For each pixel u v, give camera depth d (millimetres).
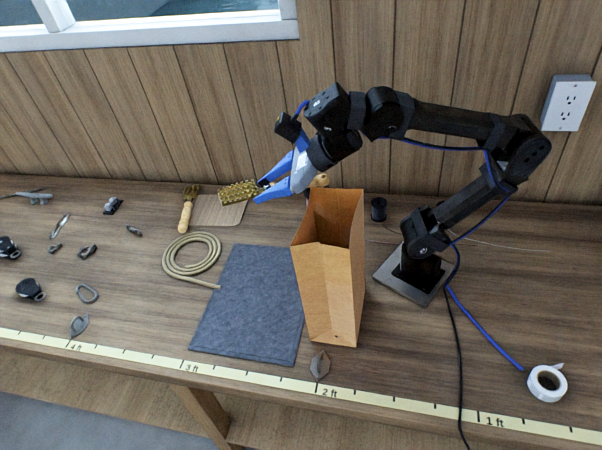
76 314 1053
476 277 978
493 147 729
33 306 1091
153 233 1236
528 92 948
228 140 1250
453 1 854
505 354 830
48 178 1527
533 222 1076
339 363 869
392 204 1192
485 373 815
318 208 837
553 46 869
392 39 935
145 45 1102
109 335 994
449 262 1019
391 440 1277
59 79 1234
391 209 1178
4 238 1243
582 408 747
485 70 936
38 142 1453
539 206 1113
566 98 894
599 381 776
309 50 997
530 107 971
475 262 1009
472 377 813
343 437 1301
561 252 997
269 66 1050
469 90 976
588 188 1084
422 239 864
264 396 849
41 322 1049
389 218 1154
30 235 1304
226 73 1092
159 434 1597
